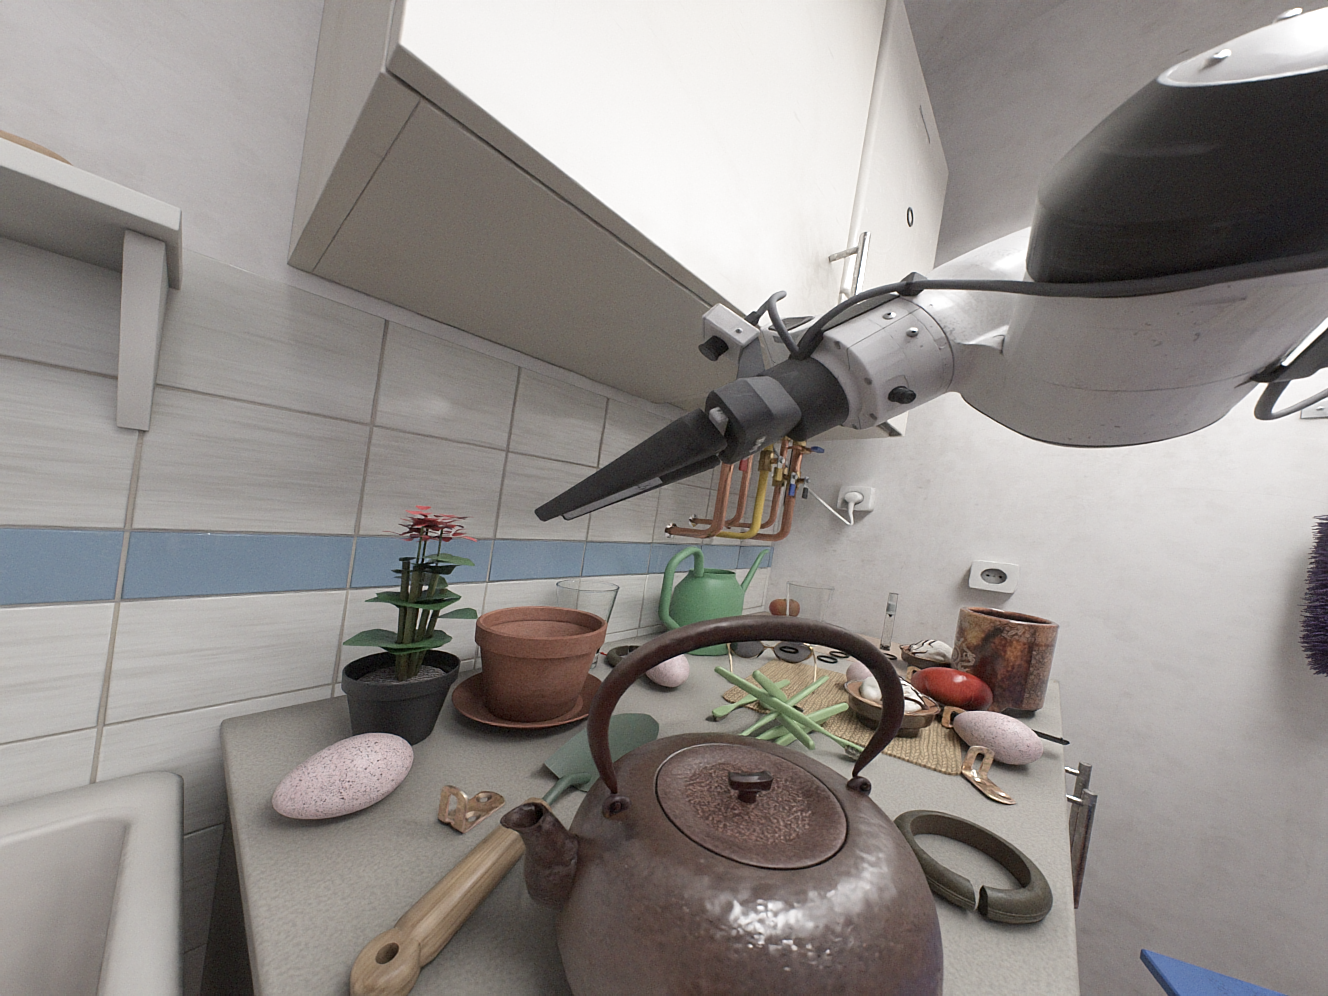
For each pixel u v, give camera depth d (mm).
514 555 594
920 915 168
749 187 392
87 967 313
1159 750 680
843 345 233
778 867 173
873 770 411
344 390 434
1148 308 151
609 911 165
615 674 195
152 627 360
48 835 300
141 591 353
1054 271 162
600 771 201
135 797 334
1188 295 143
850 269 579
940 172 814
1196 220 124
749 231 401
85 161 312
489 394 541
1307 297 138
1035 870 280
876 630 966
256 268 382
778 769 246
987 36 915
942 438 916
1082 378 186
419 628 394
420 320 480
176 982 217
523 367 571
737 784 214
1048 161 841
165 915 247
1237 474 655
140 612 354
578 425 645
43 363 307
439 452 507
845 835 195
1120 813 701
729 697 547
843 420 267
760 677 398
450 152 249
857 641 223
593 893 173
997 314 227
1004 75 903
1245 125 113
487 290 408
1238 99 113
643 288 379
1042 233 159
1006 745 431
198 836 396
